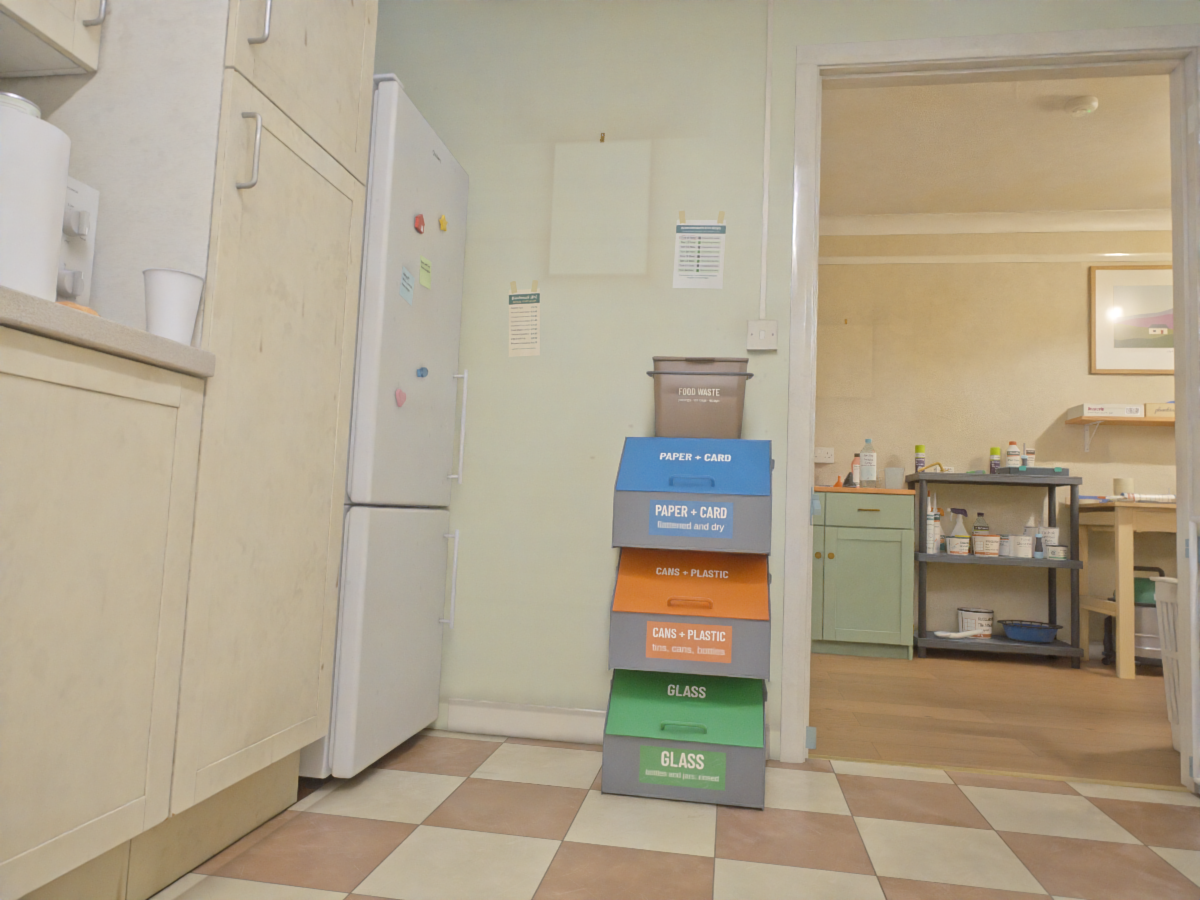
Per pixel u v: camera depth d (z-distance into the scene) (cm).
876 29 231.6
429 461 217.4
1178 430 218.5
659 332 234.1
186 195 133.3
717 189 235.1
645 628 186.8
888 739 243.8
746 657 182.9
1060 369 432.6
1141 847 167.5
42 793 100.9
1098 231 435.5
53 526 101.4
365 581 181.3
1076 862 158.4
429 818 166.9
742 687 192.7
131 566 114.9
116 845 113.2
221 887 133.6
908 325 447.6
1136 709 300.9
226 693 137.6
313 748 178.8
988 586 428.9
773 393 227.2
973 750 235.7
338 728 178.3
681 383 207.0
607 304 237.4
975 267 444.5
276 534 151.3
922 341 445.6
